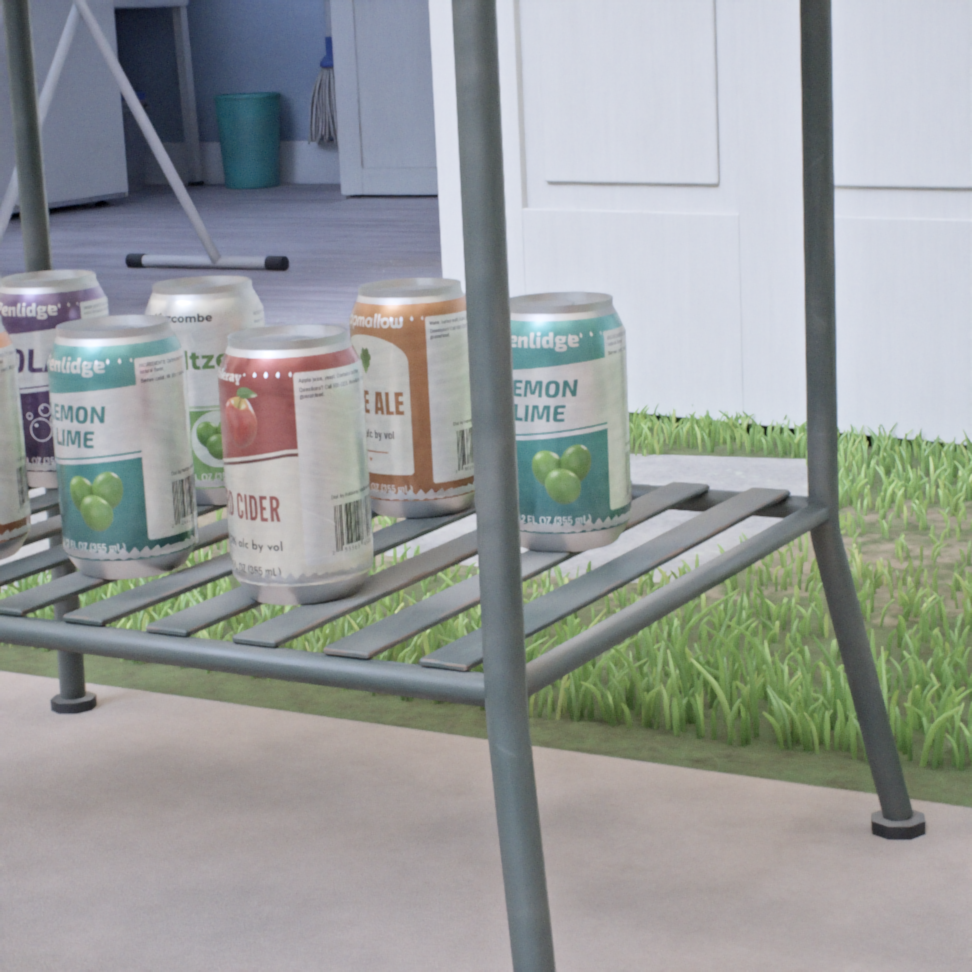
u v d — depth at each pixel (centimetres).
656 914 113.9
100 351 104.0
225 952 111.7
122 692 156.6
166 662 97.5
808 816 126.6
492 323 85.4
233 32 653.6
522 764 88.7
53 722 150.5
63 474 106.2
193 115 659.2
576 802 130.6
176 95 668.6
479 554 87.8
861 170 225.1
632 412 249.3
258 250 461.9
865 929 110.8
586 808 129.5
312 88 643.6
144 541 105.7
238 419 98.7
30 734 148.1
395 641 94.3
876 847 121.5
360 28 573.8
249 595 101.8
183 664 97.0
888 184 223.4
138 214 567.7
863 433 224.4
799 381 234.1
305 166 648.4
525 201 254.4
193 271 427.6
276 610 170.8
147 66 671.9
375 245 460.9
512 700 88.5
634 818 127.5
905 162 221.7
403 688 91.1
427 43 564.7
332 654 93.4
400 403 114.7
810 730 138.0
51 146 575.0
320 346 98.3
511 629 88.0
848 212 227.7
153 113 674.3
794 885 116.8
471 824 127.8
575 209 249.6
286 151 650.7
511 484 87.0
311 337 101.4
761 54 229.6
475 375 86.1
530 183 253.9
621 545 192.5
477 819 128.6
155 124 674.8
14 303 126.7
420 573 105.2
